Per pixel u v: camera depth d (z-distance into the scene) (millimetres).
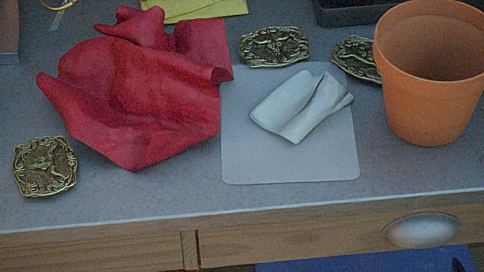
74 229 1141
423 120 1161
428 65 1245
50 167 1186
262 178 1177
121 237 1201
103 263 1235
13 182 1184
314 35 1355
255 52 1319
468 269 1788
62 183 1167
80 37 1363
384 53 1191
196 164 1197
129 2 1413
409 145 1211
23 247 1196
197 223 1155
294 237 1230
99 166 1198
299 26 1369
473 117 1241
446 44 1221
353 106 1259
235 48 1340
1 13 1381
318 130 1229
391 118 1205
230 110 1257
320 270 1794
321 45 1341
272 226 1209
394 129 1215
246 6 1397
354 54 1303
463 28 1197
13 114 1263
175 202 1157
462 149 1204
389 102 1183
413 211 1215
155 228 1154
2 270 1226
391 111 1192
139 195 1165
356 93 1275
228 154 1205
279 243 1236
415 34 1216
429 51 1233
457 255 1810
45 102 1277
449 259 1804
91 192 1170
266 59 1309
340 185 1169
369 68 1291
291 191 1164
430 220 1217
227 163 1195
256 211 1150
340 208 1161
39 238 1147
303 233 1226
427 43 1226
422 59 1240
